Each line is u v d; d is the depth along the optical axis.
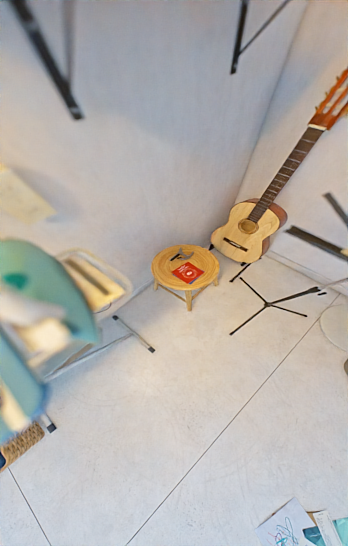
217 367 0.973
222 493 0.737
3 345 0.269
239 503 0.722
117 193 0.504
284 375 0.947
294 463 0.777
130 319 1.119
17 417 0.223
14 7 0.208
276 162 0.784
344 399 0.889
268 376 0.947
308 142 0.564
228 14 0.353
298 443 0.810
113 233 0.619
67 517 0.713
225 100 0.502
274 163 0.793
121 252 0.738
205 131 0.540
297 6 0.431
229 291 1.204
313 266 1.156
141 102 0.372
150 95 0.372
